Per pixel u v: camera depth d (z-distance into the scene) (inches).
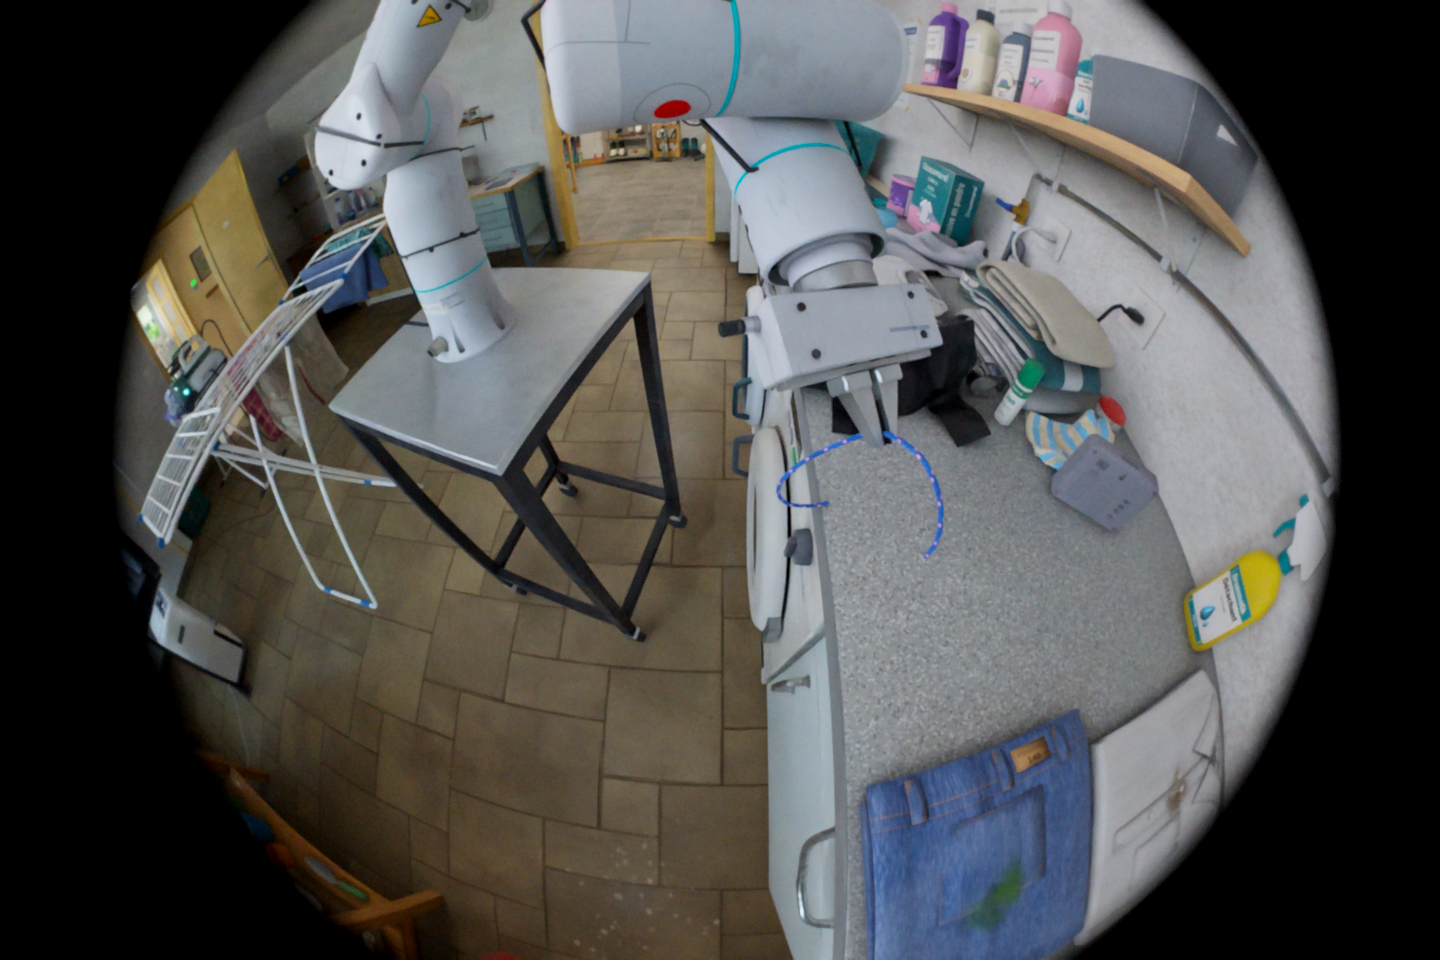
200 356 27.86
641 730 37.33
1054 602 12.30
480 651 41.24
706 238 112.77
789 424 25.97
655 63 5.00
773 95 6.42
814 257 9.38
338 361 37.70
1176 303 12.65
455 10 6.05
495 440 16.42
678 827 30.18
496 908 19.26
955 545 14.24
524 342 21.02
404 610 43.00
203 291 56.91
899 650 11.81
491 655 41.13
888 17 4.93
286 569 42.61
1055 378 16.65
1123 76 6.00
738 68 5.53
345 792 23.18
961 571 13.53
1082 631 11.30
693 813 31.36
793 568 24.61
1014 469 16.62
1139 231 14.18
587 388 70.88
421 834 23.50
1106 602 11.89
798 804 18.12
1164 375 14.71
